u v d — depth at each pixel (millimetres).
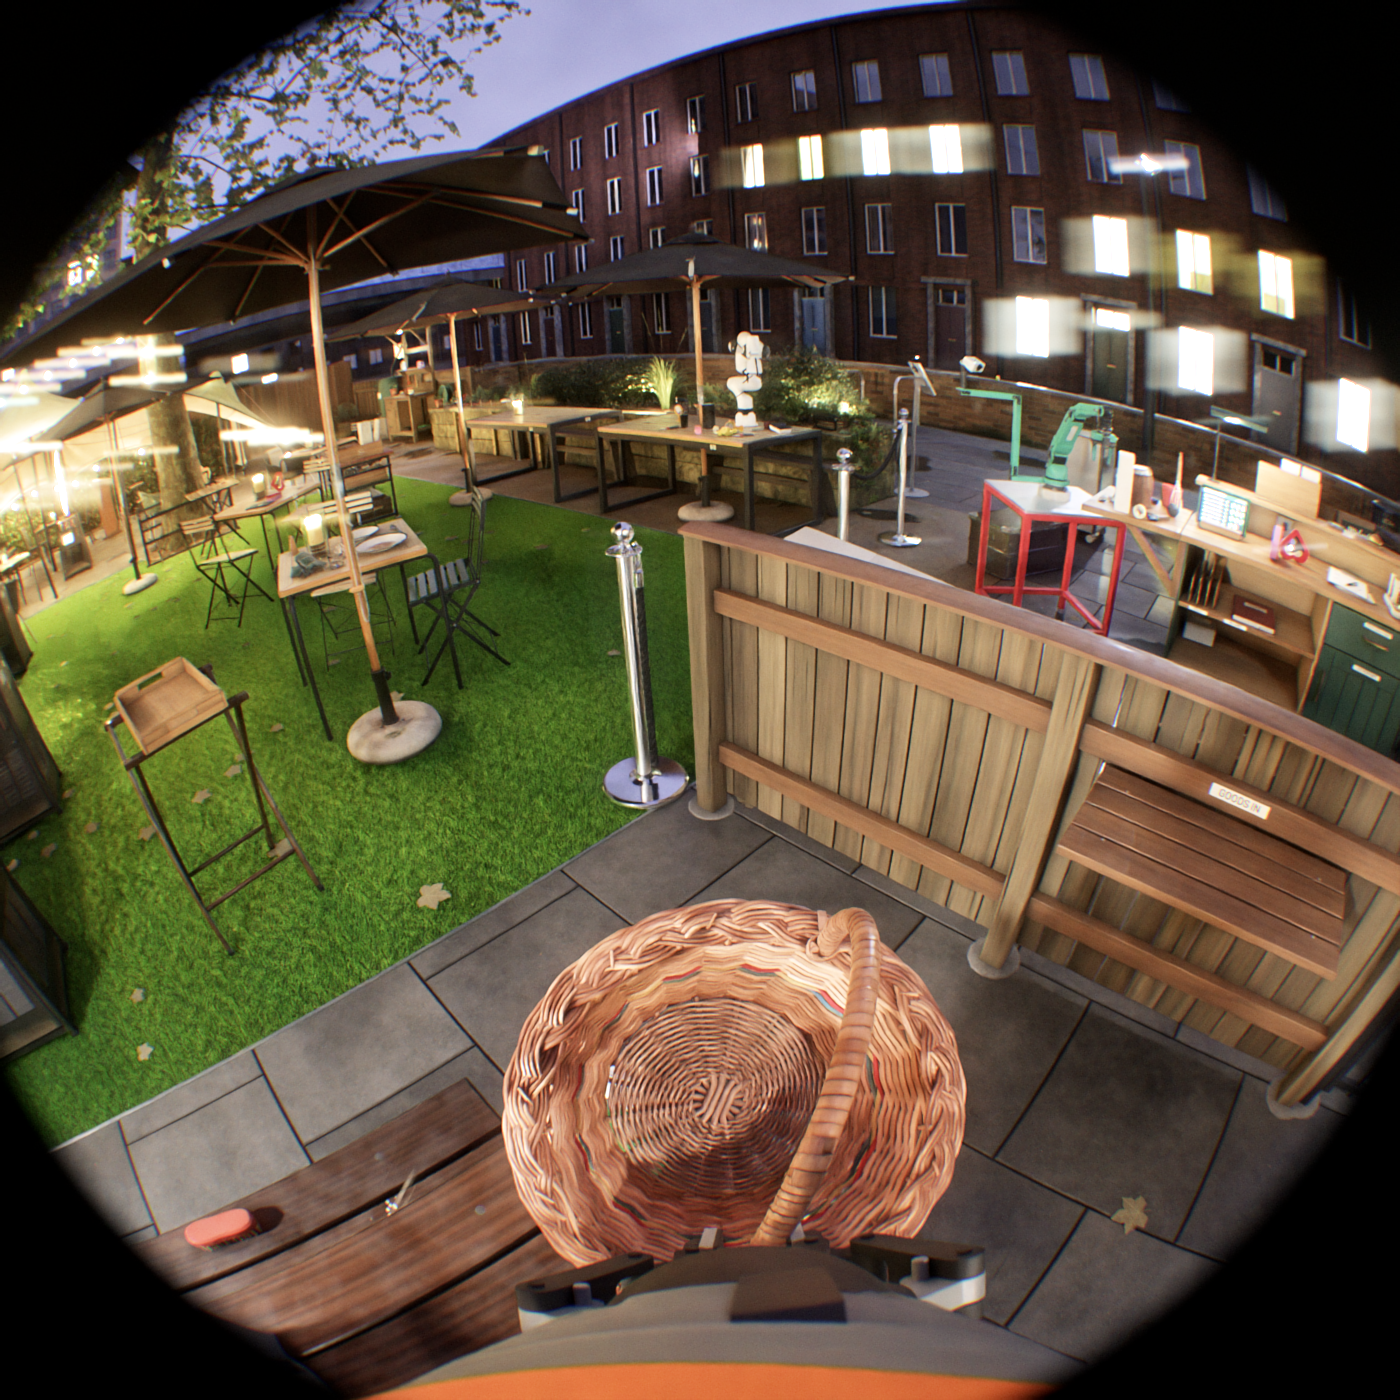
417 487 7754
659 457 6885
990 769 1698
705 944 371
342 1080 1551
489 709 3231
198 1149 1249
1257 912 953
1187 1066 1366
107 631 4781
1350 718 1861
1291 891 970
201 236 1237
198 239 1210
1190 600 2391
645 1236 321
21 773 2359
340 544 3098
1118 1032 1534
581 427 7543
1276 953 876
